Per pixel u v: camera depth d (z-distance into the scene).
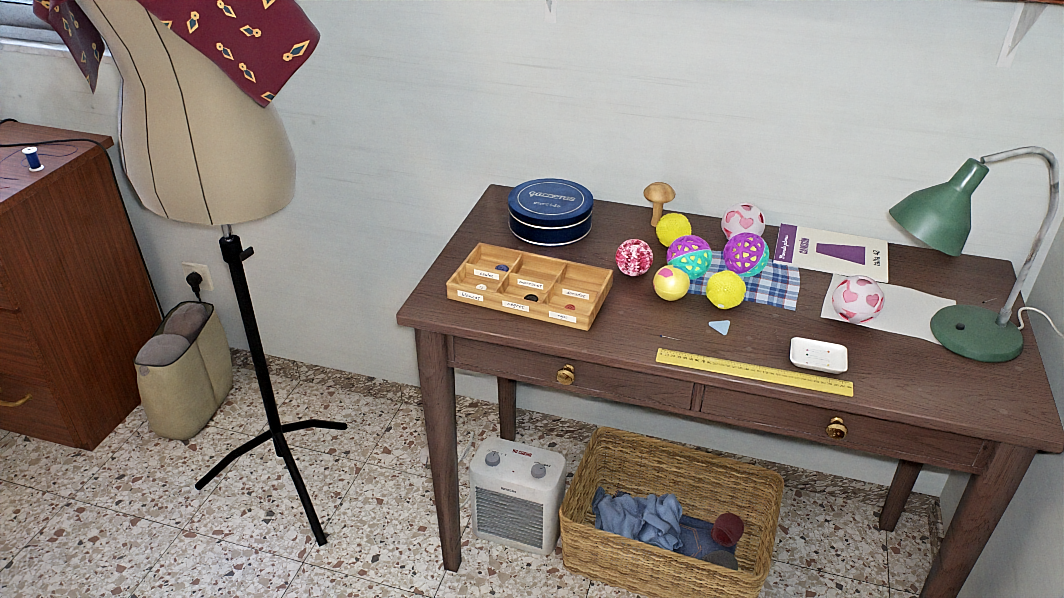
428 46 1.738
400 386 2.351
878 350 1.392
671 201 1.779
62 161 1.944
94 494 2.110
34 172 1.898
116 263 2.178
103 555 1.960
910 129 1.549
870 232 1.688
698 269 1.520
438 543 1.992
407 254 2.077
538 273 1.565
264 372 1.895
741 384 1.329
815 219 1.707
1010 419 1.259
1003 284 1.551
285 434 2.285
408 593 1.880
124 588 1.887
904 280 1.560
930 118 1.528
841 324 1.449
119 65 1.419
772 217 1.732
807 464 2.088
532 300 1.490
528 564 1.945
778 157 1.654
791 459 2.094
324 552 1.969
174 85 1.391
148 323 2.340
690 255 1.504
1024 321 1.459
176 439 2.245
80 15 1.437
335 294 2.230
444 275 1.567
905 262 1.611
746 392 1.336
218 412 2.354
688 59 1.595
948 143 1.544
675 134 1.690
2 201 1.789
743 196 1.724
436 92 1.794
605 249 1.643
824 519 2.056
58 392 2.070
